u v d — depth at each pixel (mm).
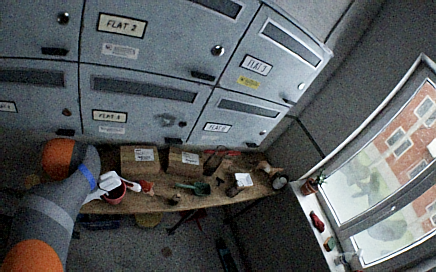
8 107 241
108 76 321
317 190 975
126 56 306
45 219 193
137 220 1135
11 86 218
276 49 399
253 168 1139
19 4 126
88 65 285
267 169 1099
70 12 195
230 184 1022
